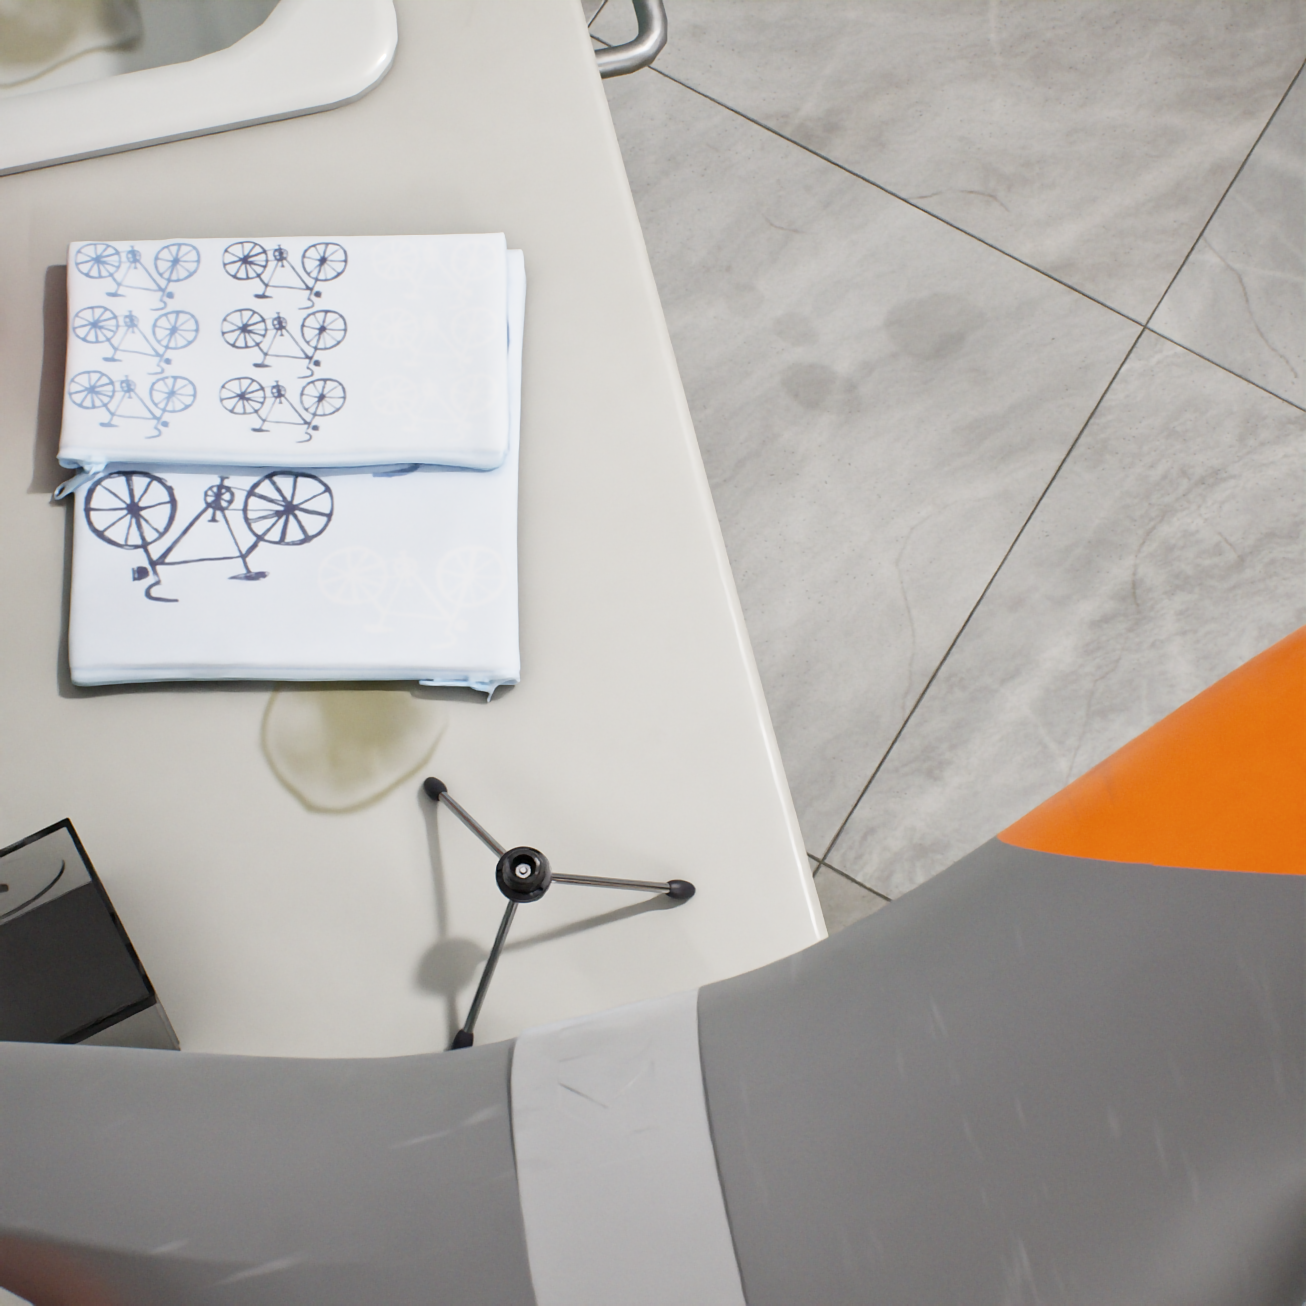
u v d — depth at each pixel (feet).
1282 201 8.083
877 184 8.085
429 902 4.464
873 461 7.836
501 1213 1.864
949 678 7.657
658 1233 1.839
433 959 4.438
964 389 7.902
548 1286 1.835
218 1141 1.925
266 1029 4.403
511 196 4.822
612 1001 4.421
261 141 4.847
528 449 4.688
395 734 4.541
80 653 4.541
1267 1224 1.833
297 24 4.879
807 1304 1.809
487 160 4.842
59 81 5.342
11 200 4.810
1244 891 1.833
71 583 4.590
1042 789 7.570
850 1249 1.816
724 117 8.139
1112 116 8.155
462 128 4.859
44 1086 1.966
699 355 7.923
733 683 4.575
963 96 8.168
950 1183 1.818
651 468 4.681
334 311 4.700
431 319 4.698
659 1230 1.840
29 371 4.719
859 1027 1.889
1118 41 8.225
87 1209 1.890
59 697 4.555
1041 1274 1.808
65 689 4.559
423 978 4.429
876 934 1.962
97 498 4.624
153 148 4.841
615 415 4.708
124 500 4.626
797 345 7.935
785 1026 1.915
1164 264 8.020
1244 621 7.714
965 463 7.838
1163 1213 1.816
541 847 4.492
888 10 8.247
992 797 7.562
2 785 4.512
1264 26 8.245
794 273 7.999
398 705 4.555
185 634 4.551
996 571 7.751
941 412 7.881
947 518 7.790
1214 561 7.763
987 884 1.934
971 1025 1.858
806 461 7.834
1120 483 7.827
